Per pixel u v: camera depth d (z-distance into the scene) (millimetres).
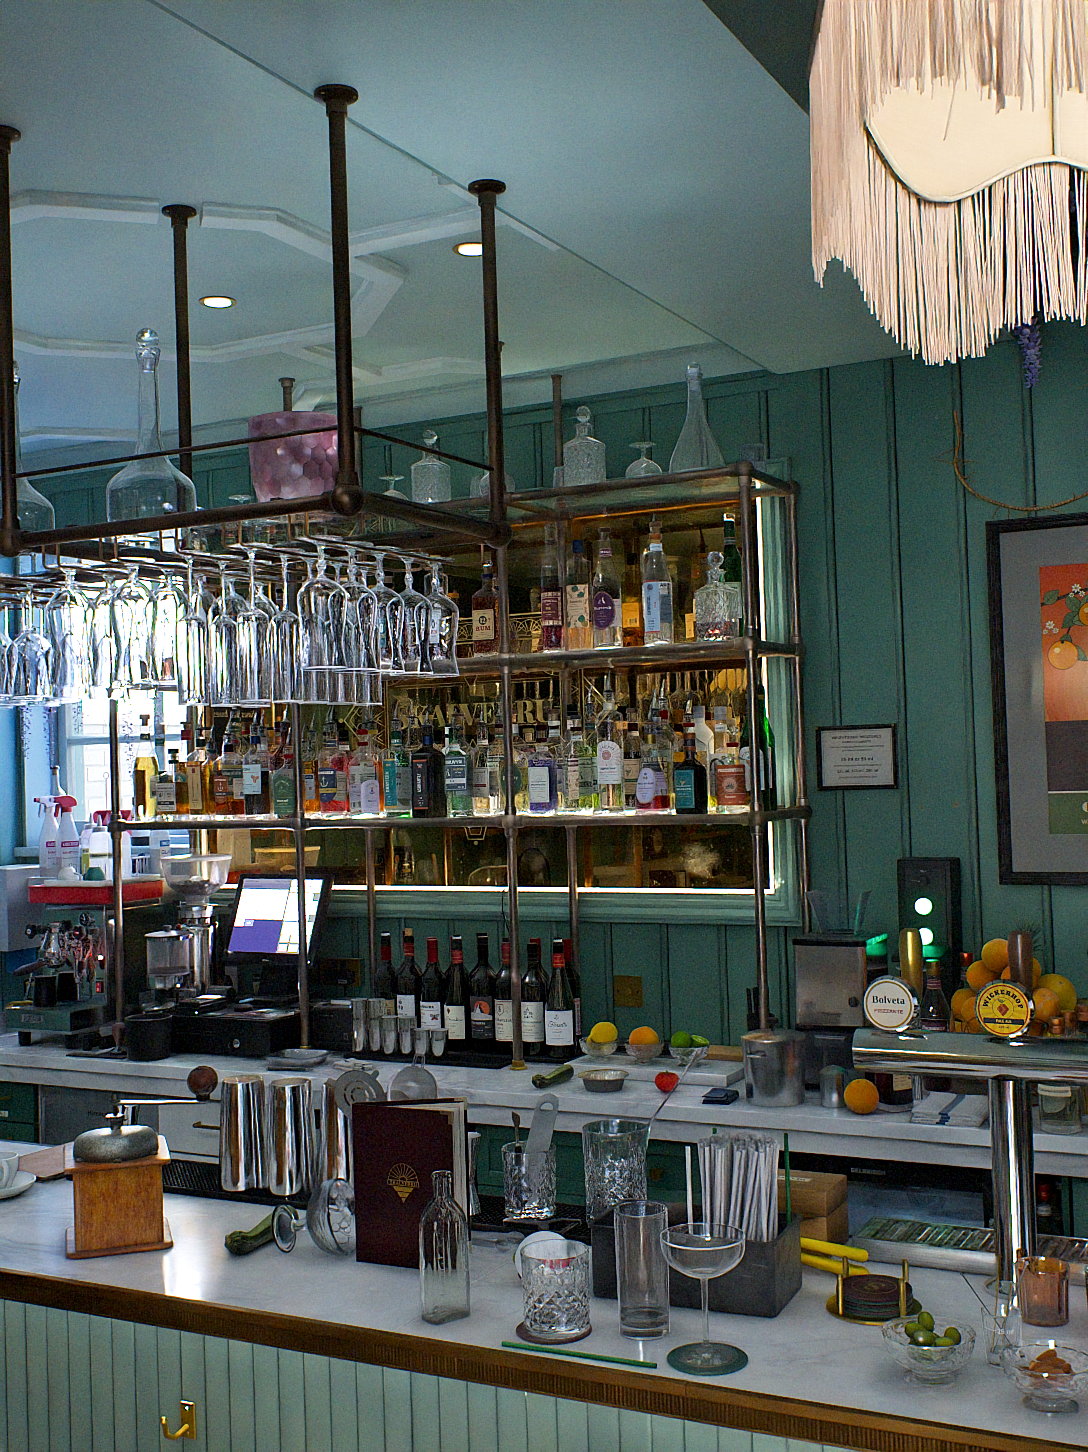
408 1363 1953
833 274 3406
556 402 4512
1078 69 556
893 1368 1811
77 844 5326
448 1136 2202
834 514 4211
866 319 3769
